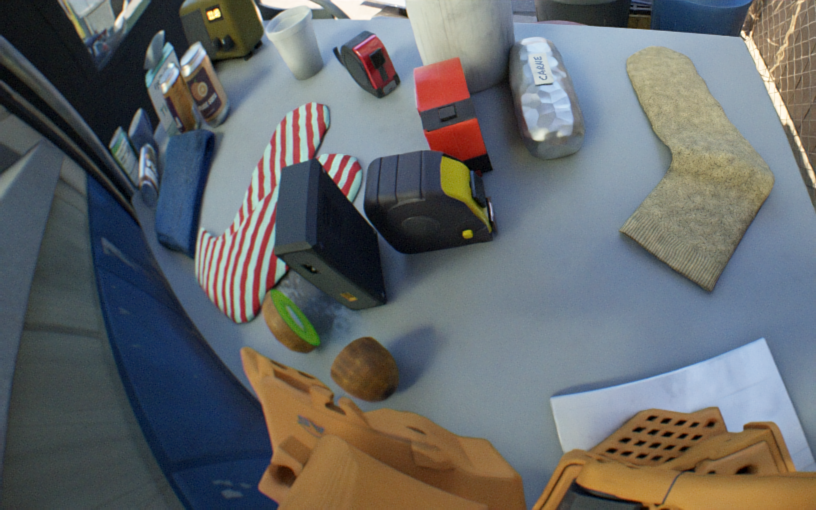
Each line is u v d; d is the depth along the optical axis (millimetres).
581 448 134
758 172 303
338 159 293
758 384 168
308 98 364
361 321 184
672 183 310
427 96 287
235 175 246
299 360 129
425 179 211
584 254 261
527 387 174
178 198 152
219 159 252
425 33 346
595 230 278
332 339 162
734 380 173
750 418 148
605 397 166
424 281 225
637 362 194
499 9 371
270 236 199
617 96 412
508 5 390
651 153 348
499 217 280
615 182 318
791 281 241
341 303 173
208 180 220
